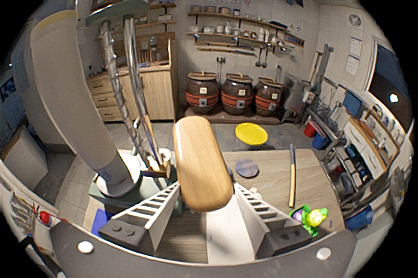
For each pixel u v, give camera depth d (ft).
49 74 0.223
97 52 4.371
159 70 4.291
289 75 5.455
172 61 4.483
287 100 5.628
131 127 0.446
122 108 0.381
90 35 3.300
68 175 3.489
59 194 2.731
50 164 3.615
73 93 0.368
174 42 4.396
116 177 0.793
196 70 6.127
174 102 5.723
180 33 4.672
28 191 1.098
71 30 0.203
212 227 0.902
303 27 3.649
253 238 0.164
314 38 3.932
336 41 2.628
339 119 4.016
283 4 2.919
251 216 0.200
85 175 3.684
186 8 3.704
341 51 2.649
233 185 0.390
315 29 3.455
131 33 0.221
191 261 0.664
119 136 5.429
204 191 0.348
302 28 3.719
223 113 6.483
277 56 5.309
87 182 3.488
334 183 2.999
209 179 0.373
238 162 1.408
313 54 4.722
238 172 1.309
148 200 0.239
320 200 0.969
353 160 2.656
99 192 0.801
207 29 4.201
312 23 3.228
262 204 0.238
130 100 5.115
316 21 3.003
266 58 5.480
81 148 0.514
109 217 0.860
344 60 2.725
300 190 1.117
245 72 6.163
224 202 0.329
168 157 0.933
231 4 3.488
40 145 4.400
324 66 4.279
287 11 3.194
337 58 3.133
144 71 4.261
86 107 0.466
